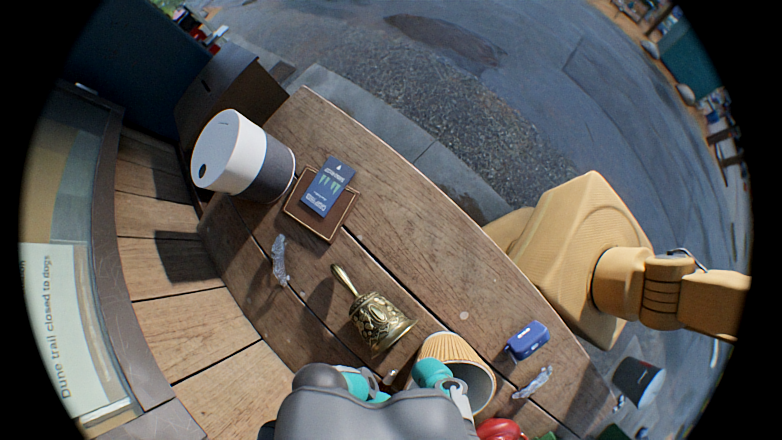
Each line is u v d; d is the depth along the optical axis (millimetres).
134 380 56
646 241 279
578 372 236
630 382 593
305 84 1421
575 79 1073
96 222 87
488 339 278
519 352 227
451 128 1225
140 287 171
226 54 288
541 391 248
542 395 247
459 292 291
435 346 232
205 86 303
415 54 1301
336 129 338
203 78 295
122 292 95
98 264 76
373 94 1322
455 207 300
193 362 180
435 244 301
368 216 319
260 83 324
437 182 1214
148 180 298
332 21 1475
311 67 1432
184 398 125
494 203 1154
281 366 316
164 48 213
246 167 236
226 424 143
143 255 206
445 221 301
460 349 210
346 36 1419
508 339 272
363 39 1387
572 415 221
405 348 297
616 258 256
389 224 313
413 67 1294
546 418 235
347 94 1349
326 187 324
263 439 52
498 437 203
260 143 248
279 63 1503
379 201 318
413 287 302
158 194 315
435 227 303
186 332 206
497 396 264
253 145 234
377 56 1346
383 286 309
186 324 216
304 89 358
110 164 130
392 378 281
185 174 450
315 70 1421
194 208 428
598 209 323
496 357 273
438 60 1270
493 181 1167
